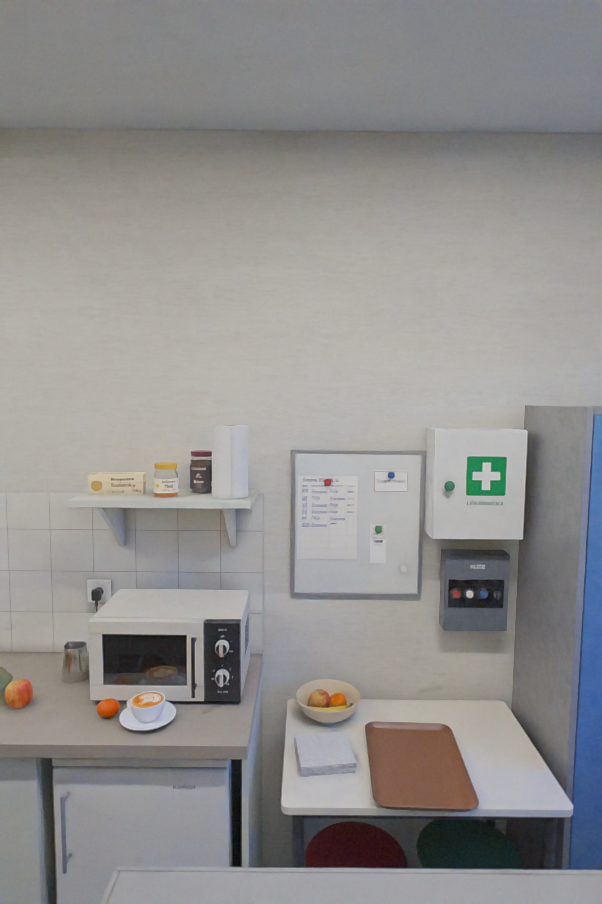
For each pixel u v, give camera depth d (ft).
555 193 6.378
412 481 6.645
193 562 6.747
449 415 6.607
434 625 6.839
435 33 4.622
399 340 6.528
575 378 6.568
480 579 6.531
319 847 5.822
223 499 5.957
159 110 5.904
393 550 6.721
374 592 6.768
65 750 5.045
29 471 6.666
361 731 6.201
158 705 5.318
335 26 4.546
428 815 5.050
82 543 6.725
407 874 1.273
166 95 5.609
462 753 5.832
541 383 6.573
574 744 5.432
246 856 5.297
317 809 5.045
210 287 6.472
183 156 6.341
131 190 6.374
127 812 5.204
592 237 6.423
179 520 6.700
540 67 5.080
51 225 6.409
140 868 1.283
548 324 6.512
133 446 6.639
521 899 1.212
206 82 5.371
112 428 6.620
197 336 6.523
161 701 5.380
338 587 6.762
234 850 5.696
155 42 4.772
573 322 6.510
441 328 6.515
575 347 6.536
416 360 6.549
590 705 5.396
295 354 6.542
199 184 6.368
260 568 6.754
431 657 6.876
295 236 6.421
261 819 6.957
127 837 5.227
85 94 5.604
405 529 6.698
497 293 6.479
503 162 6.348
